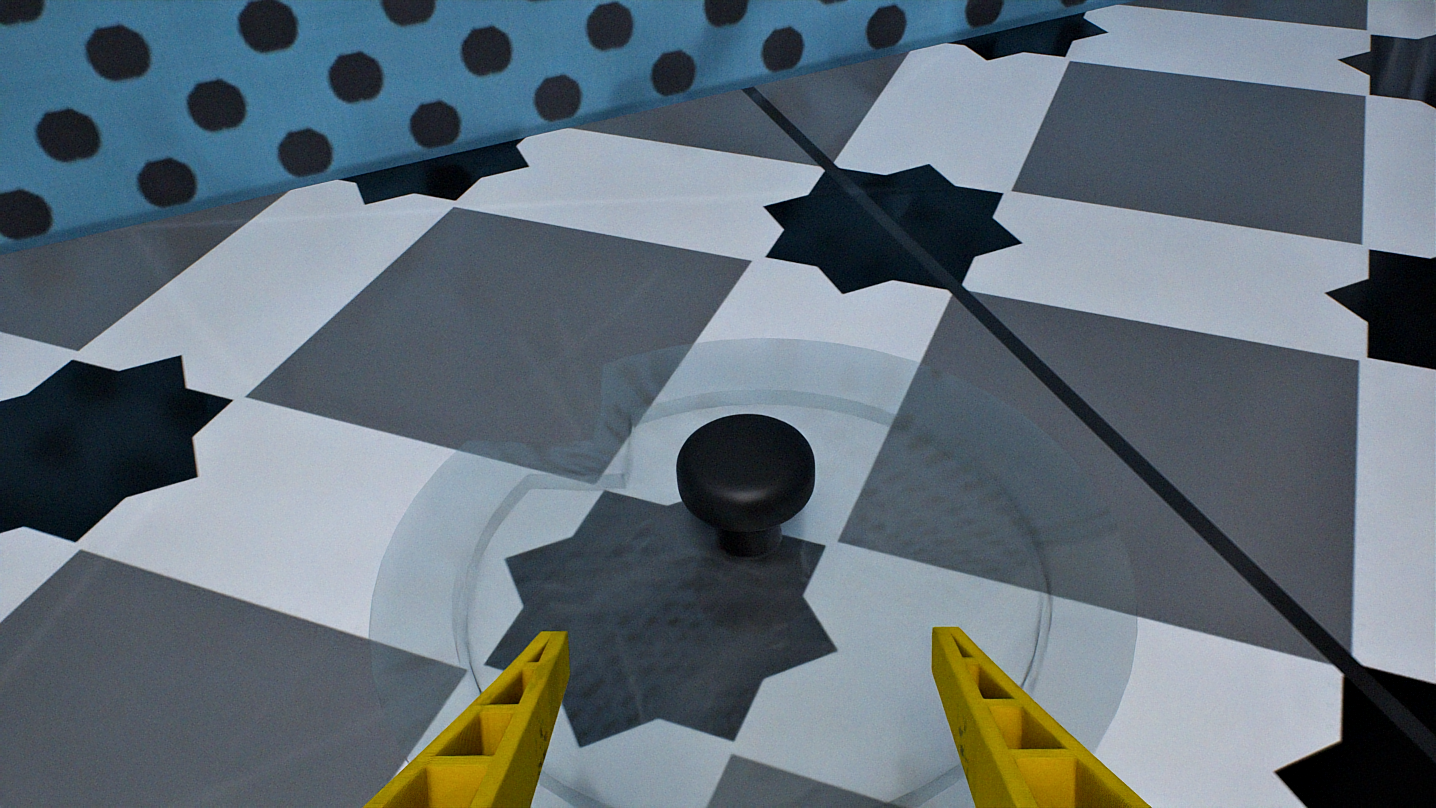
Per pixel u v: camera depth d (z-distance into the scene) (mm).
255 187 410
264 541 287
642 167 419
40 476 307
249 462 308
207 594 274
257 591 275
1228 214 382
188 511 295
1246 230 374
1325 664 248
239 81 389
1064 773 138
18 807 234
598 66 435
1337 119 427
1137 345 332
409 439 313
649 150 428
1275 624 257
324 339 348
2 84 362
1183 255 365
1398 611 258
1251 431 304
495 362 337
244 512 294
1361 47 471
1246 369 322
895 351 334
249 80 390
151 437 317
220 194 407
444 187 413
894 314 347
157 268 380
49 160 380
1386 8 499
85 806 233
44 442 317
